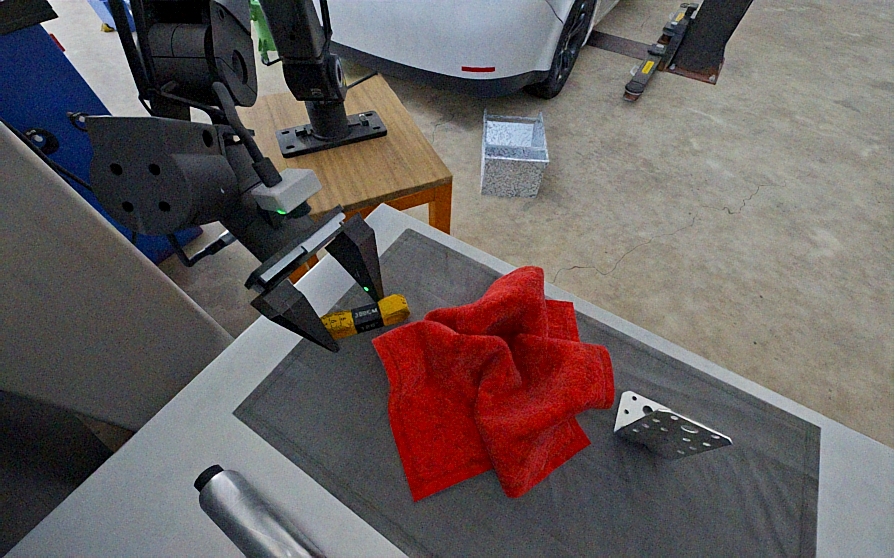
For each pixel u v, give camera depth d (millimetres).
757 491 317
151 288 728
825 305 1525
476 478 316
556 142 2141
